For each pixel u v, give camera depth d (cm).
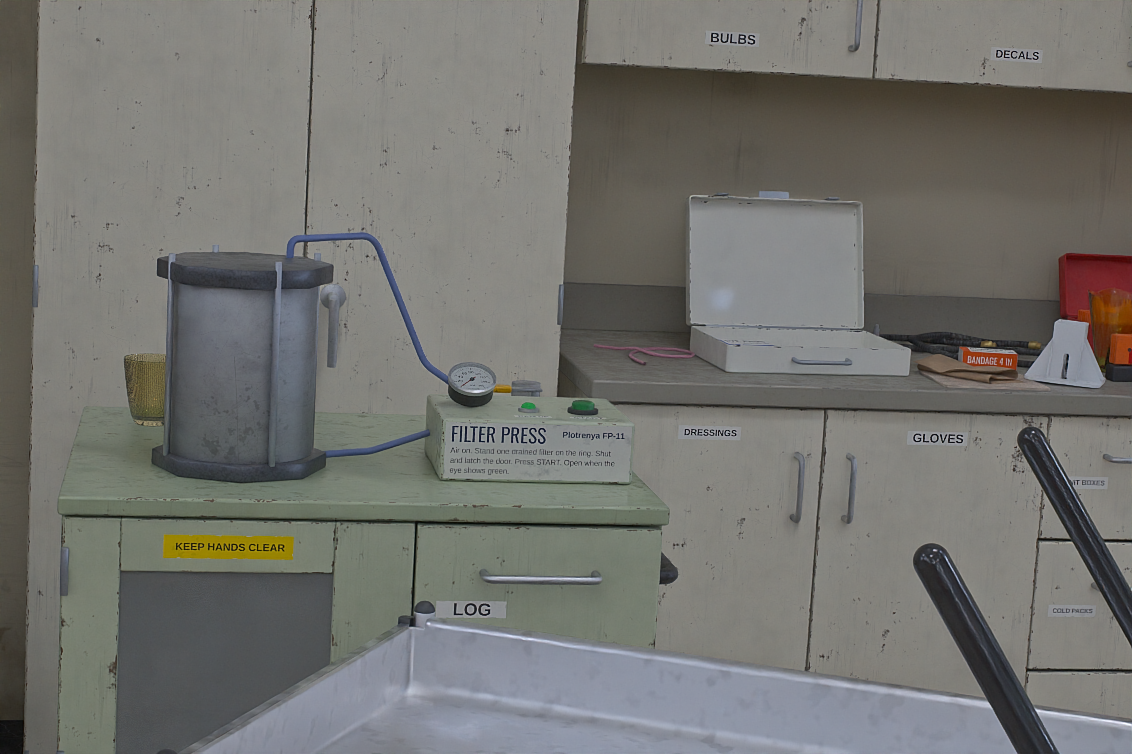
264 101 365.0
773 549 379.8
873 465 380.5
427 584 277.0
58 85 359.0
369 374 375.2
